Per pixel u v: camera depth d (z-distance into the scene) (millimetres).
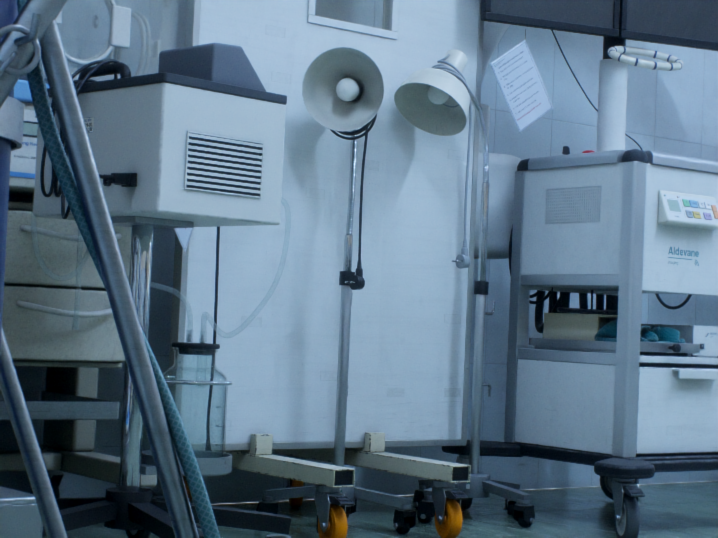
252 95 2788
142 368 1131
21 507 2487
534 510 4201
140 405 1139
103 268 1117
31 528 2498
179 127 2666
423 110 3874
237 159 2761
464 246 3754
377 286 3831
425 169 3932
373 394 3822
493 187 4276
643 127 5090
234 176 2755
